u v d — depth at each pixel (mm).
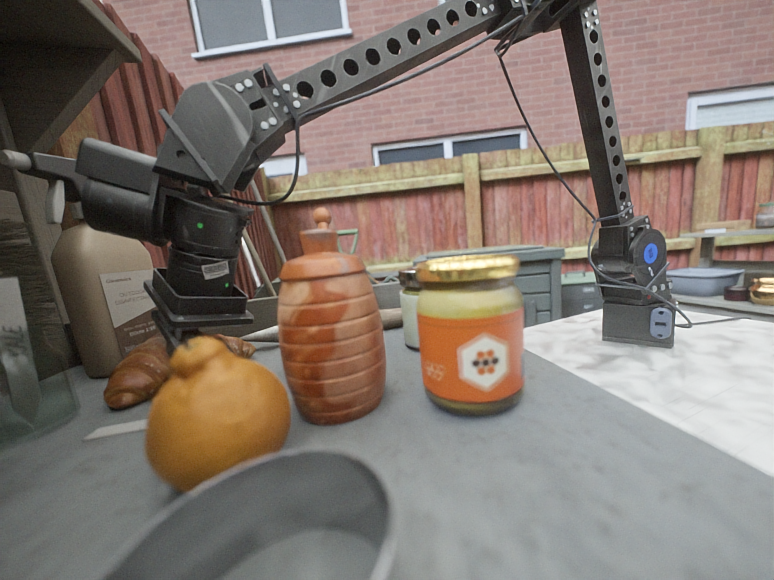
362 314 210
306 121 324
